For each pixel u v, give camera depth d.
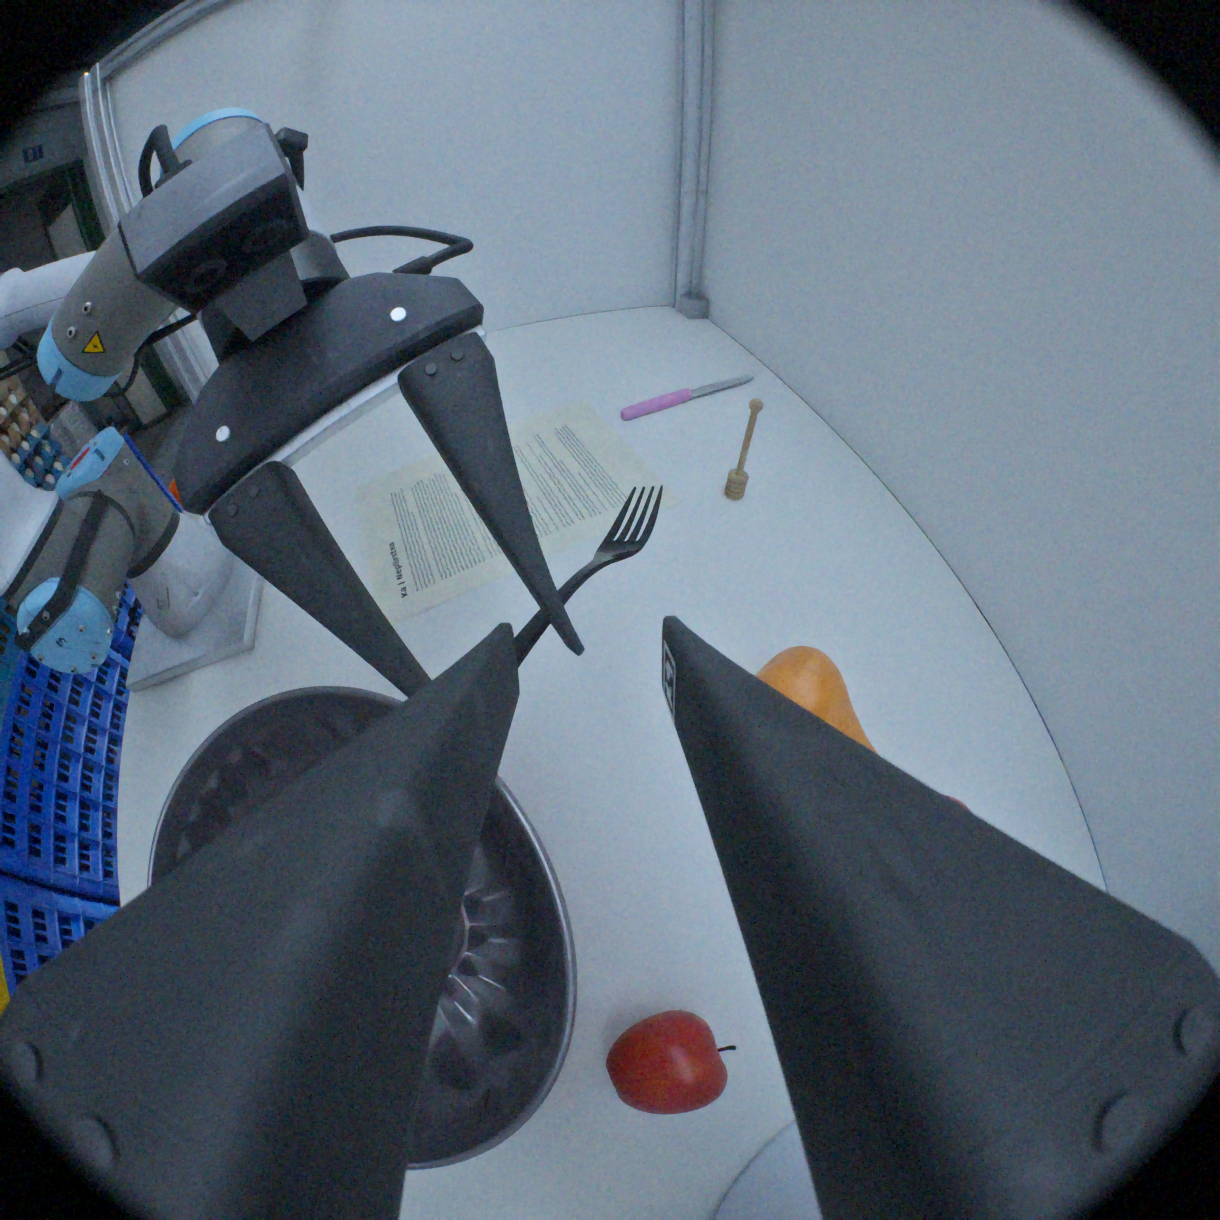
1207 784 0.102
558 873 0.258
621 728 0.309
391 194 0.412
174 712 0.310
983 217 0.181
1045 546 0.260
